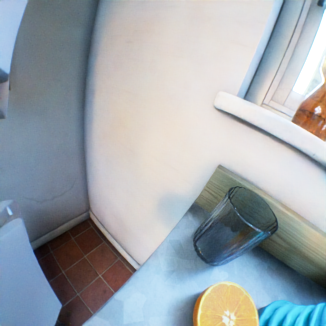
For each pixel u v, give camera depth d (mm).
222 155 241
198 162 275
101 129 458
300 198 175
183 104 255
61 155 518
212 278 135
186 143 279
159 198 382
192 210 228
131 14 245
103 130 452
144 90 298
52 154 479
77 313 412
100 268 640
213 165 258
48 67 311
